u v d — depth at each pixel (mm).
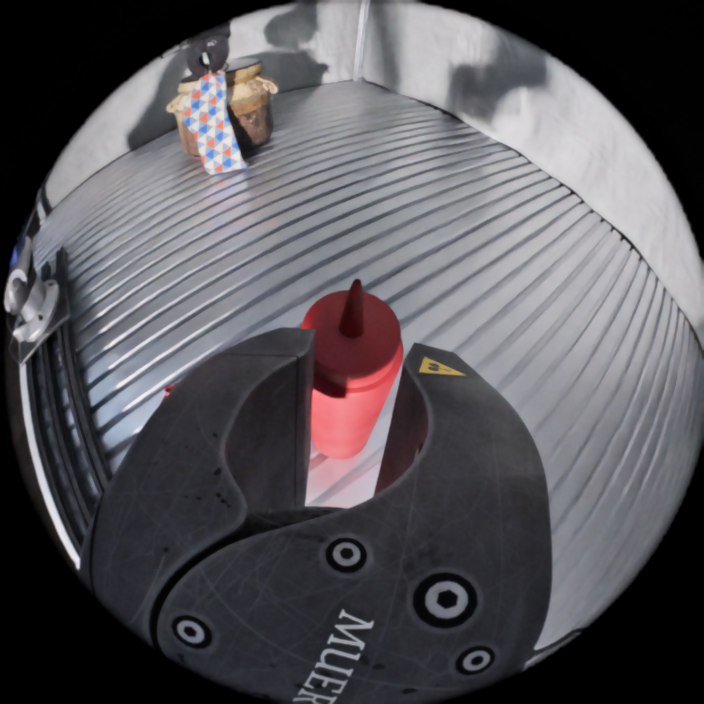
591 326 397
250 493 71
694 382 371
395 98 754
